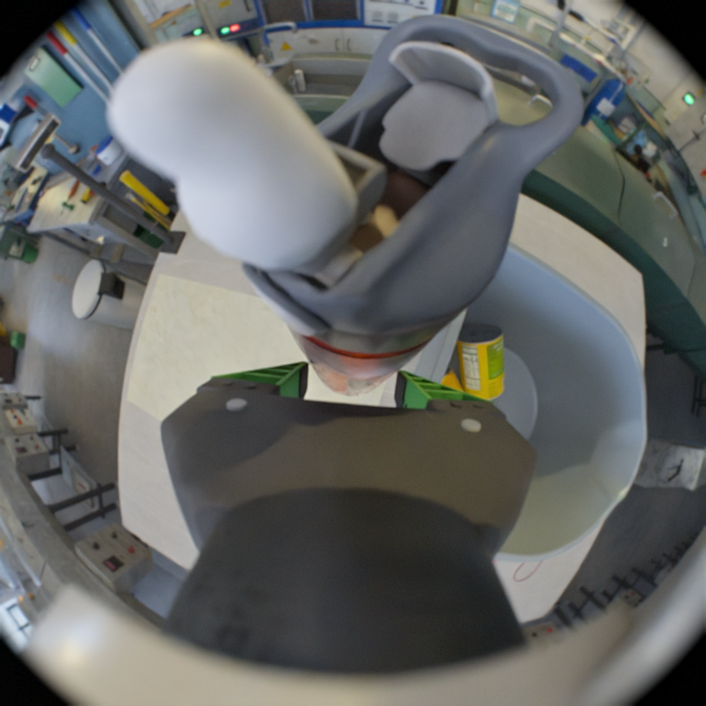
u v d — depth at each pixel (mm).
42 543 364
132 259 1253
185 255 501
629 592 582
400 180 78
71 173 165
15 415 821
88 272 809
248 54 1306
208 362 481
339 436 58
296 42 881
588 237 466
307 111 481
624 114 613
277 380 113
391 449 54
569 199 466
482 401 99
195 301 491
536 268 209
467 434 63
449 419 71
